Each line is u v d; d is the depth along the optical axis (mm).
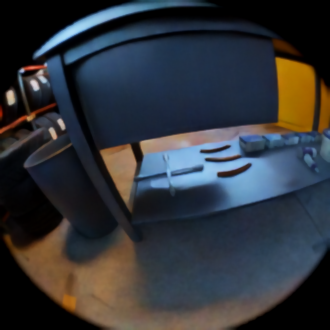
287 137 834
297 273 357
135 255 630
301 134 838
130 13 183
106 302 421
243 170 730
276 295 321
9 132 1293
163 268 557
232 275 467
